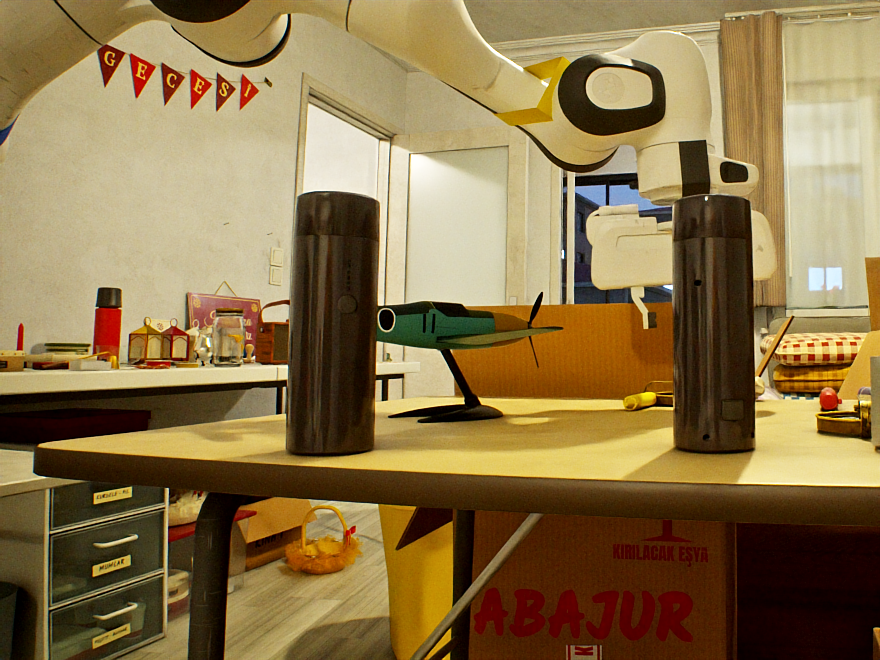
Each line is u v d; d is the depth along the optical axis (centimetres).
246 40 67.6
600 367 92.3
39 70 62.3
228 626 192.1
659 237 76.6
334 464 36.2
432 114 426.4
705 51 395.5
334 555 242.0
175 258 258.2
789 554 129.3
